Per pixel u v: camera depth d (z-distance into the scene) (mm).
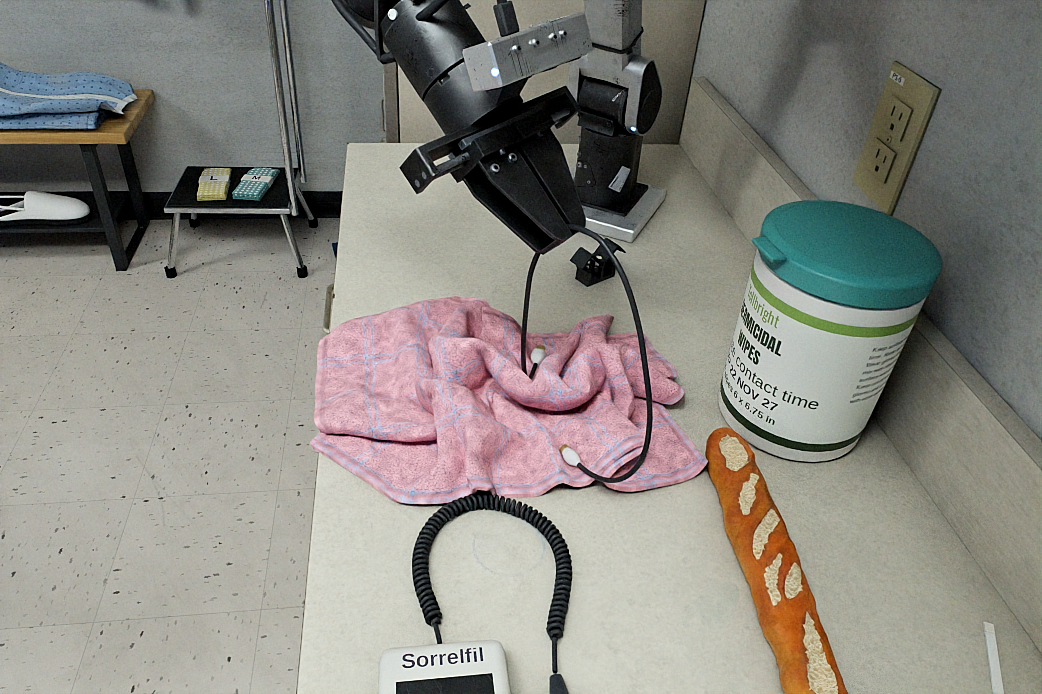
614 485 593
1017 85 543
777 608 501
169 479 1746
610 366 641
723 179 996
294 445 1854
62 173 2511
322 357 693
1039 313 531
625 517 583
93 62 2320
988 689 490
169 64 2353
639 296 821
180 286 2342
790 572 522
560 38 478
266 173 2418
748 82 962
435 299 771
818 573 553
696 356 745
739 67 986
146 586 1527
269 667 1412
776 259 551
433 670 448
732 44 1004
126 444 1821
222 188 2323
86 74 2232
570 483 591
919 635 518
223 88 2418
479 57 447
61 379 1984
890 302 537
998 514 546
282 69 2407
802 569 555
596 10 797
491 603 517
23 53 2278
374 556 541
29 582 1517
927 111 631
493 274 837
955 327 614
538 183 522
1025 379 545
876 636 515
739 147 945
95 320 2185
